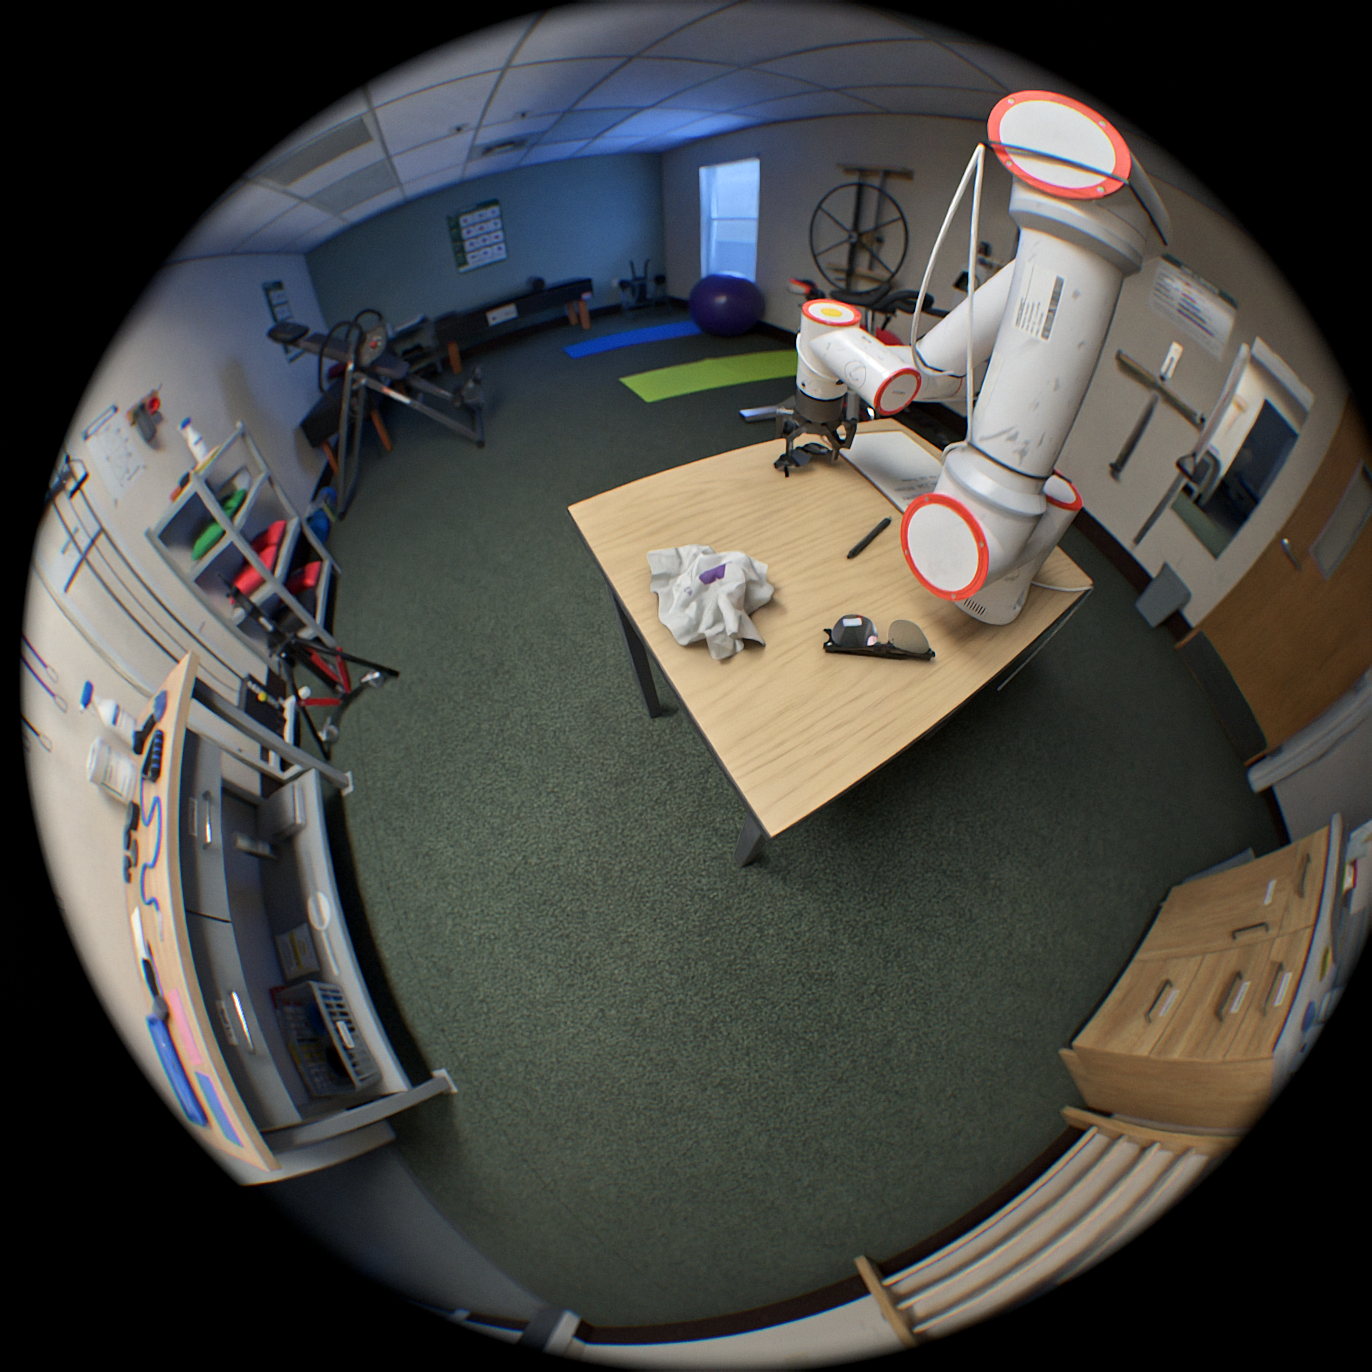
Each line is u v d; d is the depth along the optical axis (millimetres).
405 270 2193
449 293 2771
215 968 245
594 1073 769
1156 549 1448
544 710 1304
